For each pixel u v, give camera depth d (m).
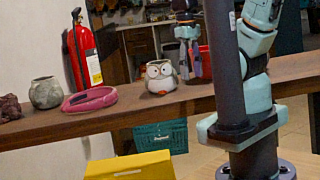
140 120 1.162
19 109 1.234
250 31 0.781
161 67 1.258
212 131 0.766
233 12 0.716
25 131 1.117
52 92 1.290
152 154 1.540
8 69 1.754
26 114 1.272
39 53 2.090
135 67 6.098
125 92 1.359
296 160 1.030
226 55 0.723
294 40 5.929
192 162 3.257
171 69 1.275
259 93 0.820
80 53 2.380
